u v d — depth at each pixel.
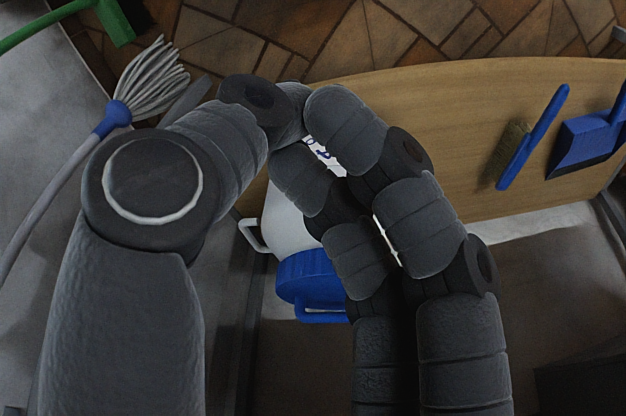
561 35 0.432
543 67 0.322
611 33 0.371
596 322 0.418
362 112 0.072
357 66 0.584
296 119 0.081
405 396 0.059
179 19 0.470
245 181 0.061
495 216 0.680
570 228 0.614
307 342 0.646
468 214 0.670
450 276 0.060
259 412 0.533
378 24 0.498
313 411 0.515
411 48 0.537
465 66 0.347
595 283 0.481
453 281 0.059
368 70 0.591
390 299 0.078
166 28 0.482
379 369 0.066
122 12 0.366
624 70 0.274
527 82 0.350
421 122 0.441
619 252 0.492
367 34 0.519
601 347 0.266
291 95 0.080
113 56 0.513
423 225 0.065
